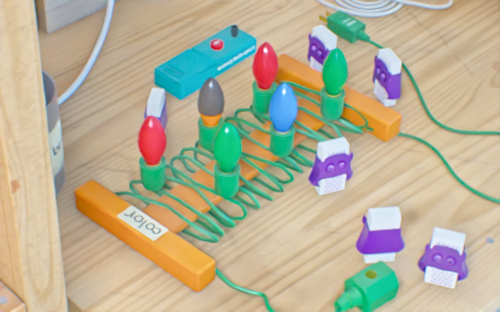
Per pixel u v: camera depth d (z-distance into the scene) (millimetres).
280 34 1397
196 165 1169
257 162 1184
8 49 750
